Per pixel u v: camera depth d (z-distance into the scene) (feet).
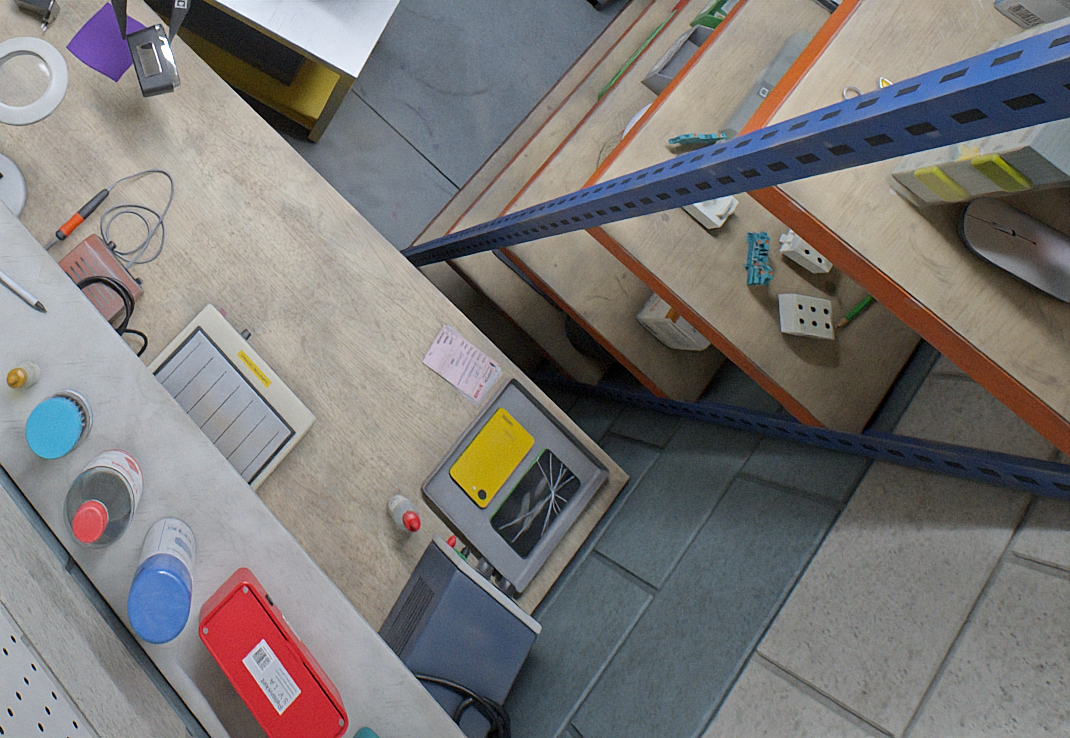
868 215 2.333
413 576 3.987
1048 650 2.101
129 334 4.486
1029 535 2.368
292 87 7.160
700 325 3.368
